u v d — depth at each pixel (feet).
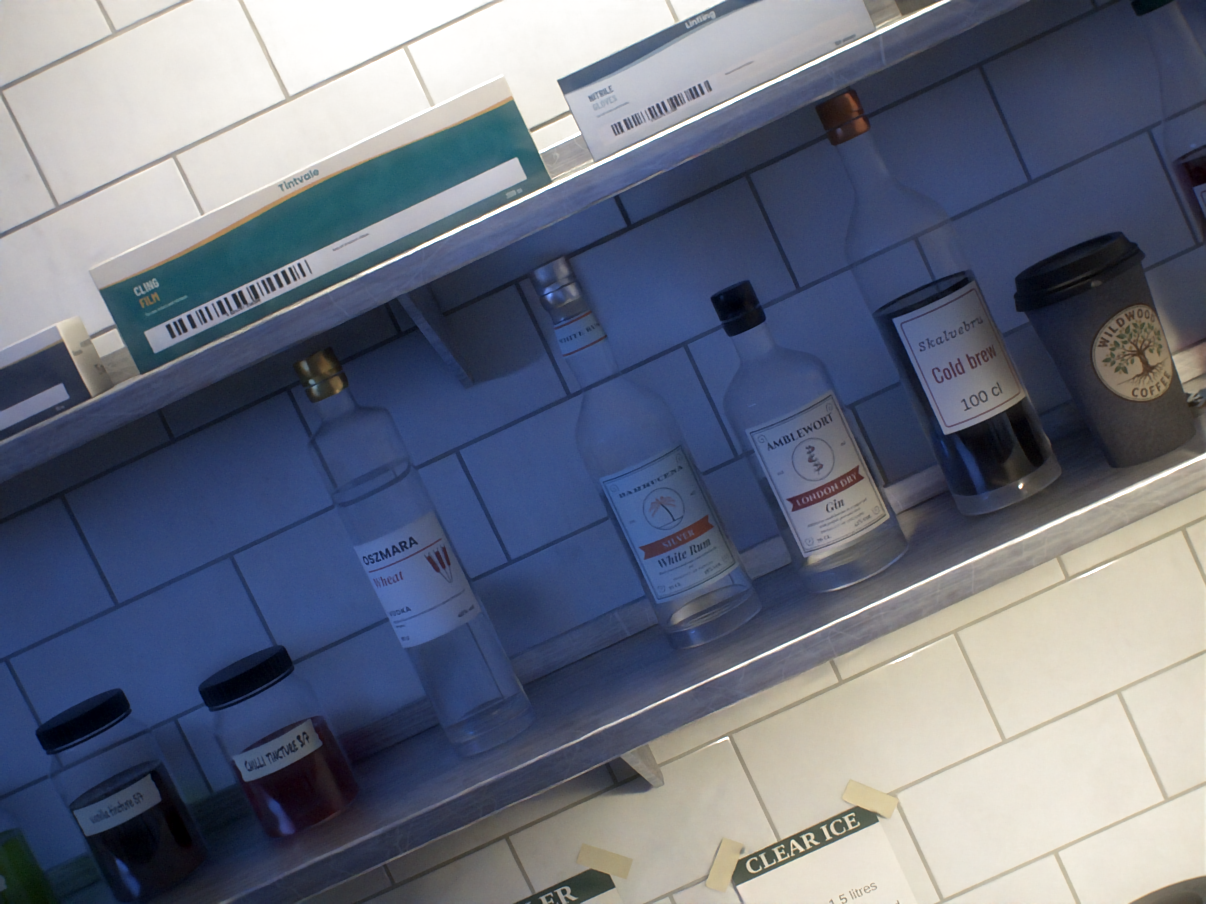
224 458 6.034
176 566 6.072
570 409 6.027
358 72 5.907
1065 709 6.148
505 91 5.364
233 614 6.088
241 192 5.943
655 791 6.164
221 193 5.943
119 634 6.092
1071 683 6.139
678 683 5.346
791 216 5.966
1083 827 6.190
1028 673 6.135
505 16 5.892
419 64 5.906
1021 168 5.957
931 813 6.183
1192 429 5.388
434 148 5.374
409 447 6.035
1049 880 6.208
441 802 5.292
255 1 5.880
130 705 6.117
